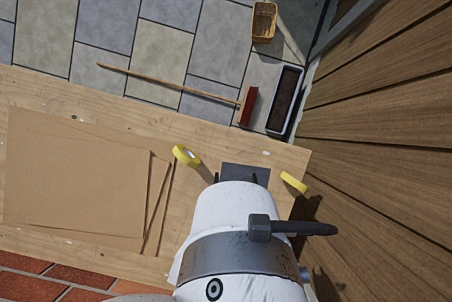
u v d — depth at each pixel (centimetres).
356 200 54.4
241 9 122.2
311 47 125.9
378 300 40.6
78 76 128.4
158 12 122.3
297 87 116.5
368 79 62.4
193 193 51.6
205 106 131.6
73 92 47.4
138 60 126.8
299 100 127.6
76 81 128.9
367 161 54.3
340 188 61.4
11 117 47.7
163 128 48.9
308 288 63.2
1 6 121.6
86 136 47.8
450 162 34.5
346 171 60.8
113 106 48.0
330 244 60.2
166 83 126.0
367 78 63.1
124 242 52.3
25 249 54.1
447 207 32.4
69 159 48.0
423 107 41.4
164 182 50.4
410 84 47.2
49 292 47.7
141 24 123.4
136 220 50.6
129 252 54.3
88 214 50.3
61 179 48.8
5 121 48.5
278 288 7.1
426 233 34.4
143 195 49.5
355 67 73.6
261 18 122.3
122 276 55.5
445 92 38.6
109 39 124.9
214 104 131.4
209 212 11.8
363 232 49.1
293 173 50.8
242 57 126.7
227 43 125.4
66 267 55.5
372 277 42.3
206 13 122.5
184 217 52.7
